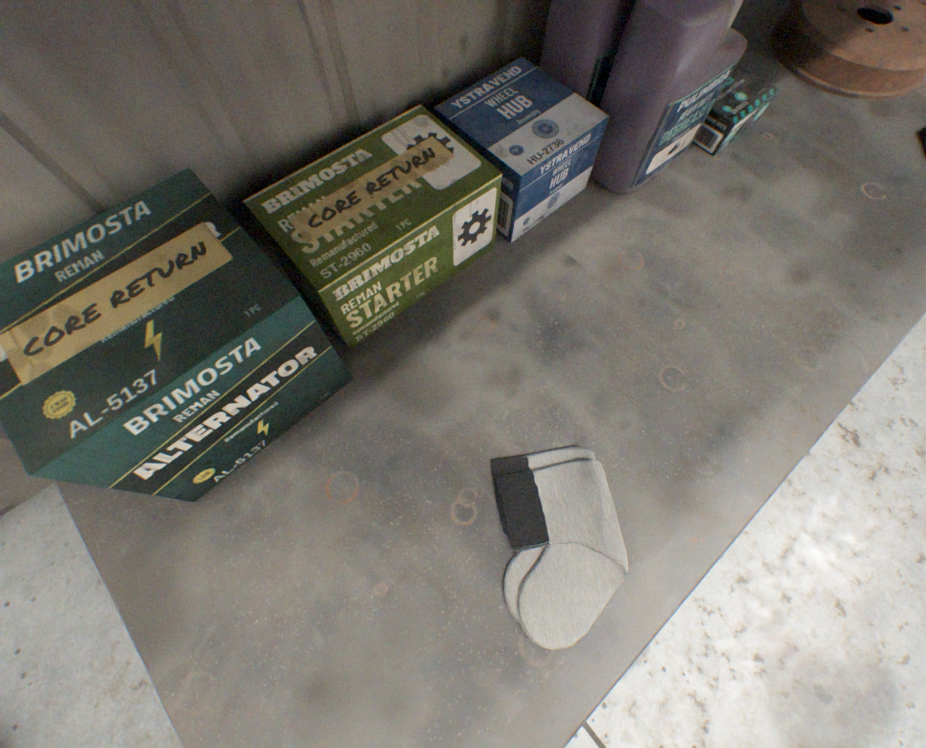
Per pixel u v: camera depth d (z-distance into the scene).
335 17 0.488
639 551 0.473
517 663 0.430
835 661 0.624
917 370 0.809
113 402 0.323
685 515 0.489
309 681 0.422
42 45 0.355
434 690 0.420
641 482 0.503
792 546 0.684
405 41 0.566
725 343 0.577
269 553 0.466
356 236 0.463
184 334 0.347
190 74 0.442
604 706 0.597
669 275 0.619
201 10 0.406
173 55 0.423
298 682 0.421
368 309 0.524
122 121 0.425
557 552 0.461
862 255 0.639
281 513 0.483
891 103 0.772
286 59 0.484
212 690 0.418
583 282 0.612
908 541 0.690
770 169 0.706
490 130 0.553
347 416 0.529
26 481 0.665
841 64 0.747
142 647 0.431
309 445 0.514
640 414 0.536
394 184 0.494
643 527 0.483
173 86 0.432
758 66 0.809
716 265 0.628
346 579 0.458
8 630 0.622
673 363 0.564
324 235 0.463
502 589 0.457
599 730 0.587
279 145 0.551
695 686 0.609
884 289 0.616
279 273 0.372
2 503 0.665
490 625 0.443
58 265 0.371
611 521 0.452
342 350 0.564
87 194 0.455
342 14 0.490
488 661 0.431
